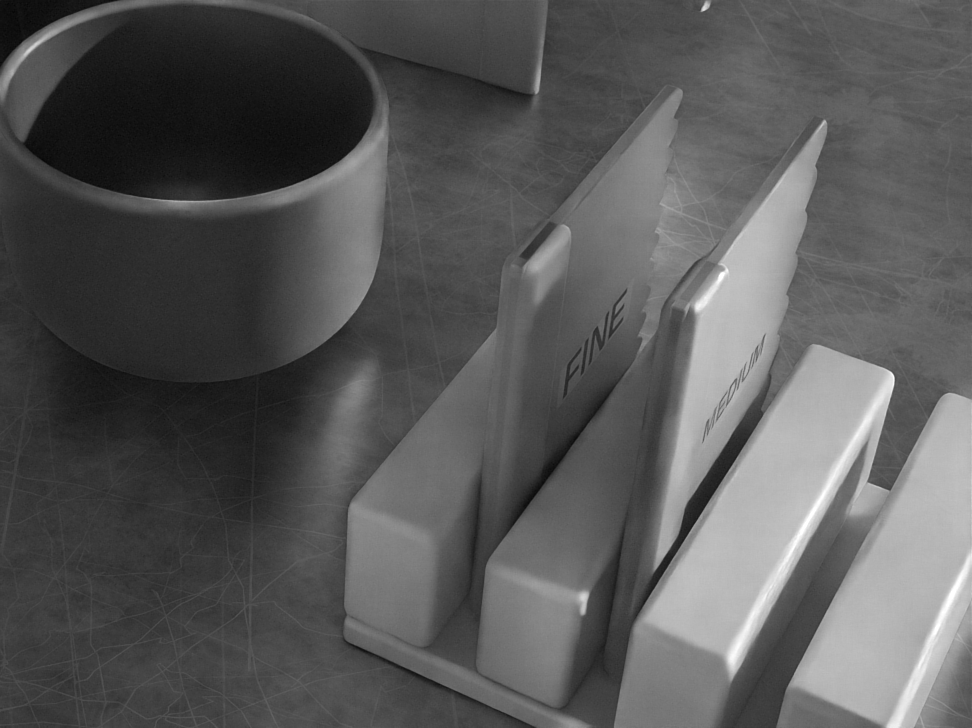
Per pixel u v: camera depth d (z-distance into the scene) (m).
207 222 0.467
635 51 0.667
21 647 0.449
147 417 0.511
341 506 0.491
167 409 0.514
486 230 0.584
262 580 0.470
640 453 0.400
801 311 0.564
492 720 0.442
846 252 0.588
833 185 0.614
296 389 0.523
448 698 0.446
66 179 0.468
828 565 0.476
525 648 0.427
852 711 0.394
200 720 0.437
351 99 0.529
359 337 0.541
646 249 0.465
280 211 0.472
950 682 0.461
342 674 0.449
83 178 0.552
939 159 0.629
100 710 0.437
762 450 0.450
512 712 0.441
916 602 0.418
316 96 0.543
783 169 0.412
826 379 0.472
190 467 0.498
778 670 0.449
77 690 0.441
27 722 0.433
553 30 0.674
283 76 0.546
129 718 0.436
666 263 0.577
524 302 0.391
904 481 0.446
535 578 0.415
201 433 0.507
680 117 0.638
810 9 0.697
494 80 0.641
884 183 0.617
